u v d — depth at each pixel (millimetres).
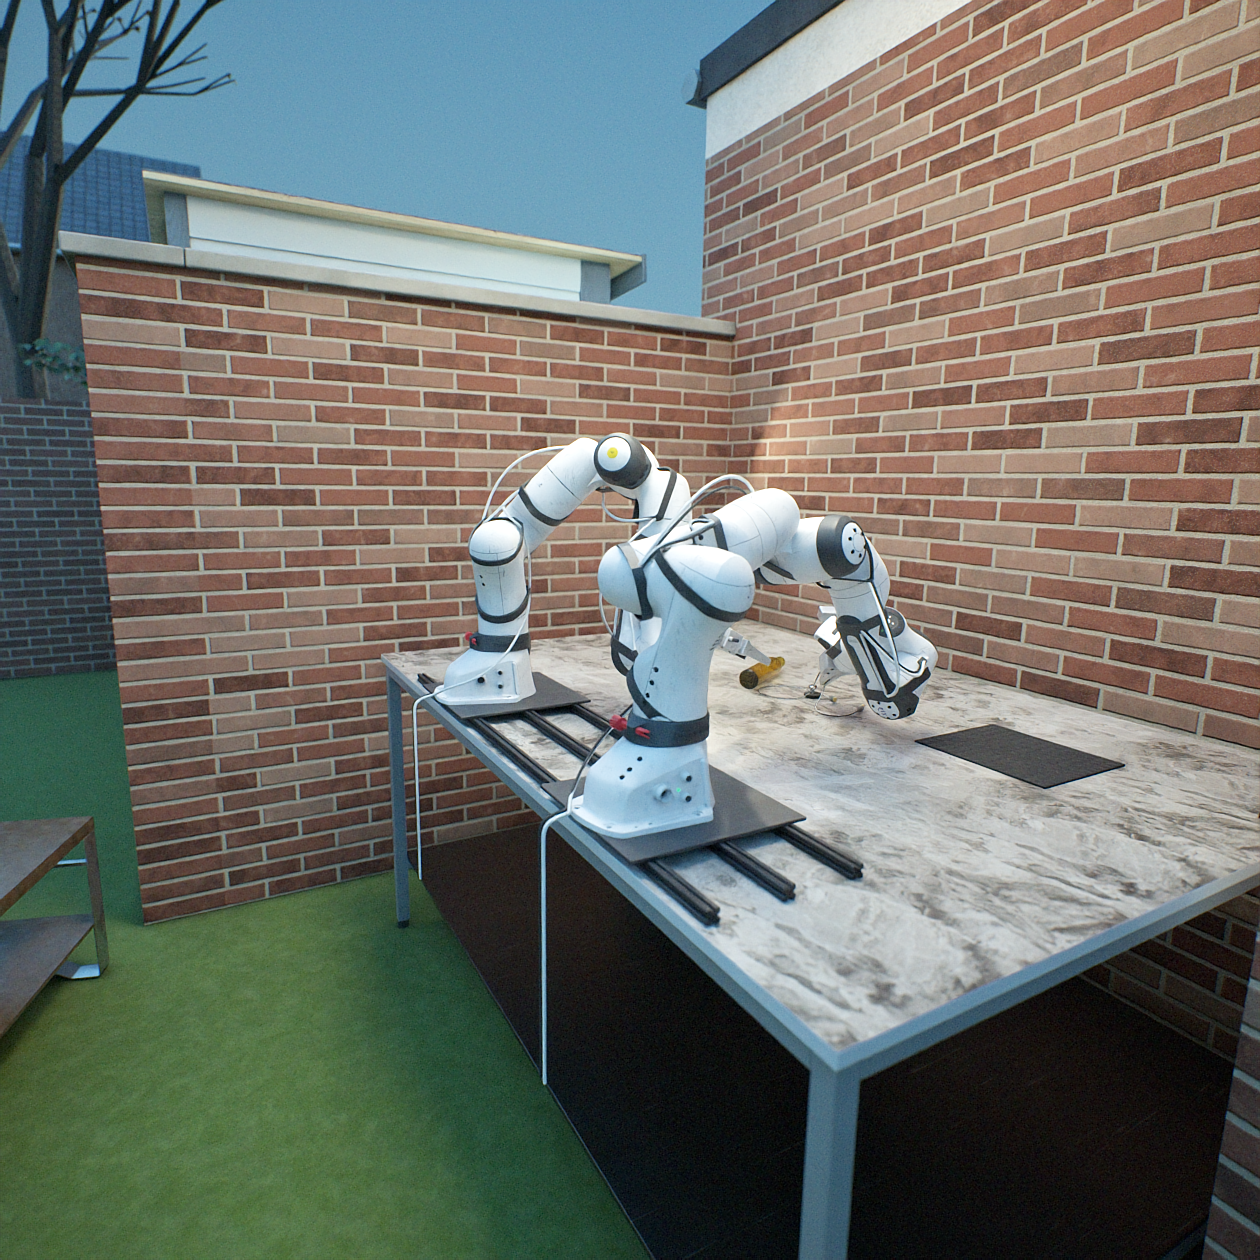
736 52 2899
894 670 1528
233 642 2396
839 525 1276
